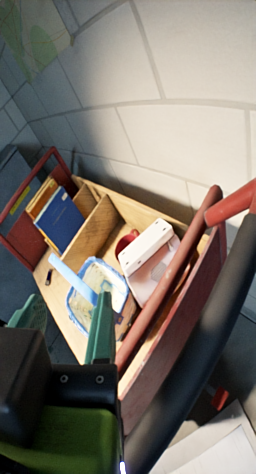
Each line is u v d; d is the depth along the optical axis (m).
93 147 0.968
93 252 0.753
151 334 0.526
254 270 0.146
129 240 0.624
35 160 1.651
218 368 0.878
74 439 0.059
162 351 0.334
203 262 0.350
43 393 0.072
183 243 0.291
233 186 0.495
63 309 0.718
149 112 0.547
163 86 0.447
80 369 0.089
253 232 0.151
